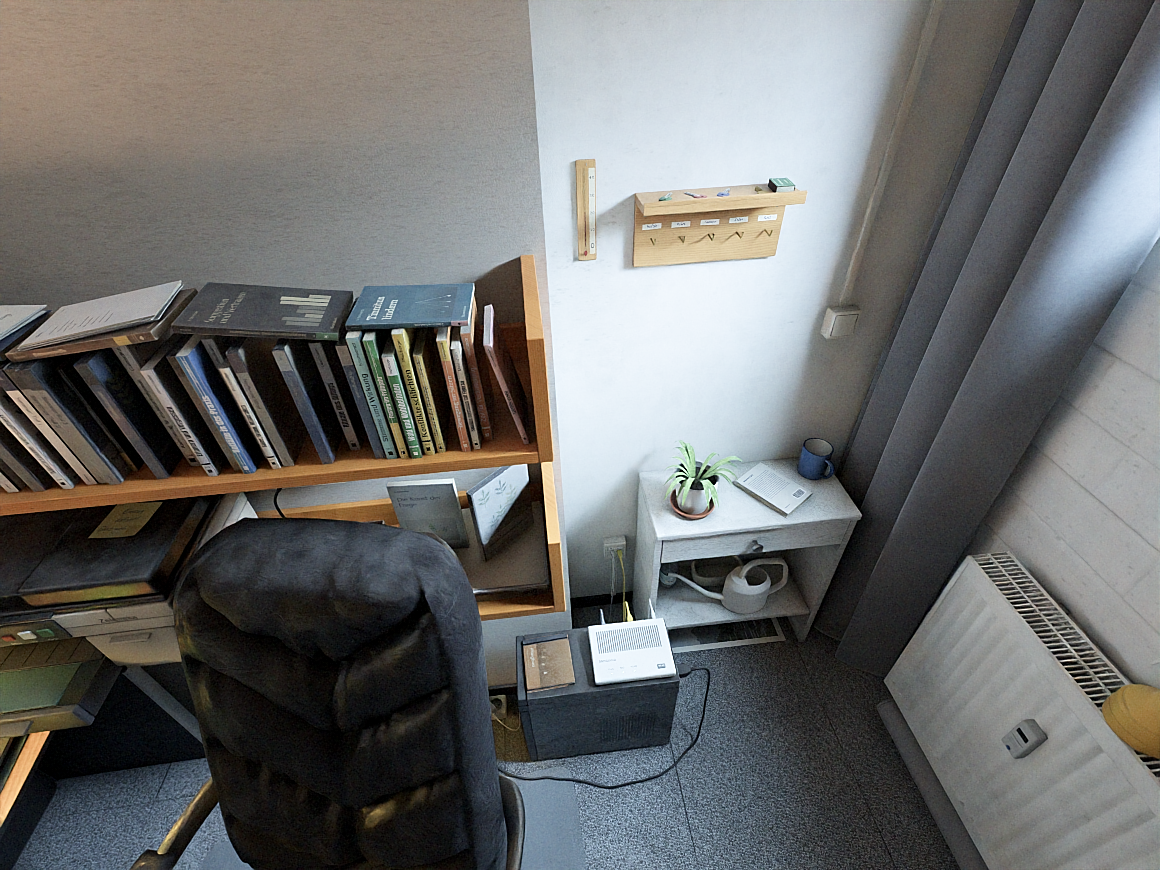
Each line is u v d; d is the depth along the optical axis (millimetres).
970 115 1110
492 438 831
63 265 832
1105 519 1108
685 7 948
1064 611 1202
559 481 1228
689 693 1797
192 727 1582
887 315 1387
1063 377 1092
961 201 1112
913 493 1370
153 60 691
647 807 1560
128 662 964
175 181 776
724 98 1041
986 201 1083
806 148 1113
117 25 668
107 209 790
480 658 846
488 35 708
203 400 709
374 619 770
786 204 1084
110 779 1669
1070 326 1031
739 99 1045
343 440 843
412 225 845
